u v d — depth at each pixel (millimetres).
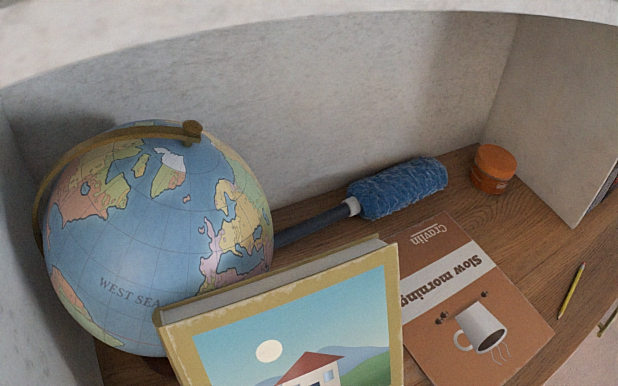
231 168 291
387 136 614
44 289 310
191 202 251
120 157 251
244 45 402
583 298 484
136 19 90
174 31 97
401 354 303
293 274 261
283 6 107
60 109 343
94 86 348
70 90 337
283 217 591
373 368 293
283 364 256
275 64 436
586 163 534
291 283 245
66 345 313
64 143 369
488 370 408
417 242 558
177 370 225
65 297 247
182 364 225
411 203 615
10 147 312
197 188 257
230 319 232
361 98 534
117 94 367
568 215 595
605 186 555
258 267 293
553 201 622
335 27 437
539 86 584
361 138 588
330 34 441
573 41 487
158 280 235
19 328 222
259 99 458
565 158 575
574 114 532
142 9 89
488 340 439
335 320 265
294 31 418
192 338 224
